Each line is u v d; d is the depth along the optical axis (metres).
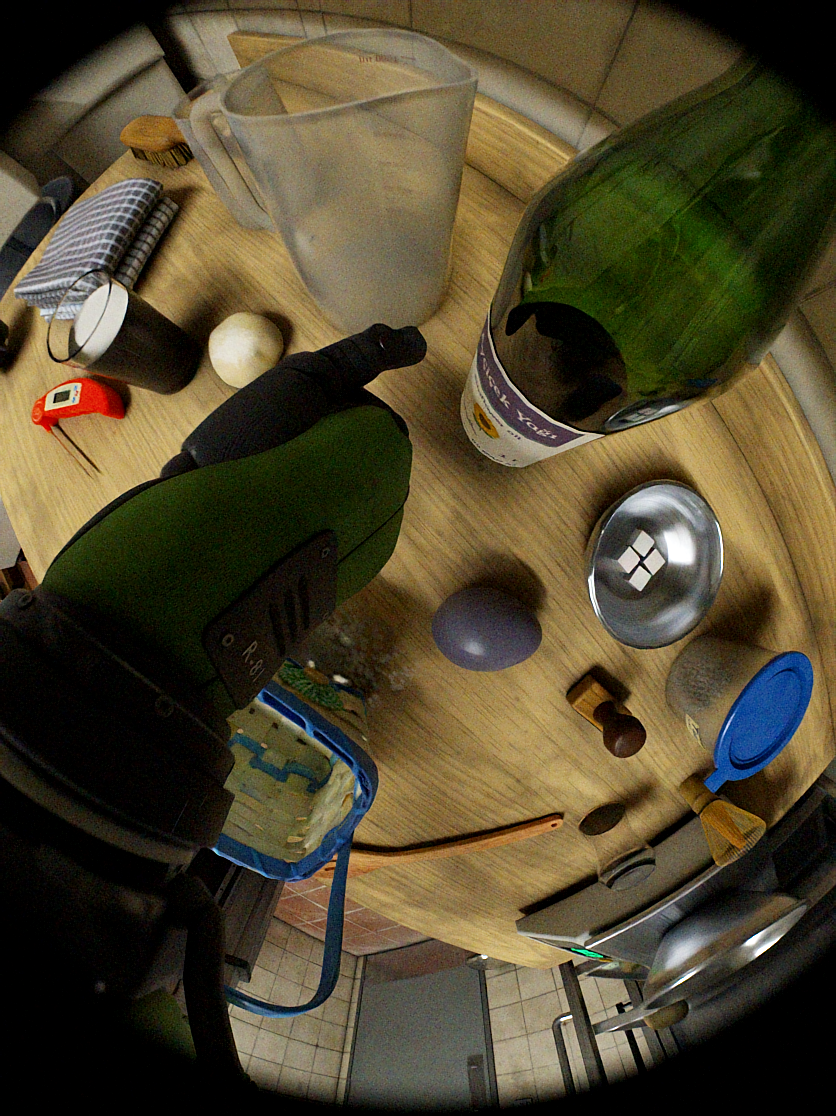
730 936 0.123
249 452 0.071
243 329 0.218
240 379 0.237
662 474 0.261
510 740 0.280
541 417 0.117
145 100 0.237
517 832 0.278
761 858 0.190
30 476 0.266
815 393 0.160
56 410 0.236
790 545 0.255
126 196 0.178
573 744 0.280
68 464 0.265
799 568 0.256
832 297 0.102
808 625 0.271
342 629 0.273
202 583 0.054
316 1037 0.634
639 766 0.283
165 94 0.253
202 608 0.053
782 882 0.328
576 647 0.273
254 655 0.067
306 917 1.337
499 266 0.249
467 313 0.253
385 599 0.271
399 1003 0.910
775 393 0.181
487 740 0.280
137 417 0.261
